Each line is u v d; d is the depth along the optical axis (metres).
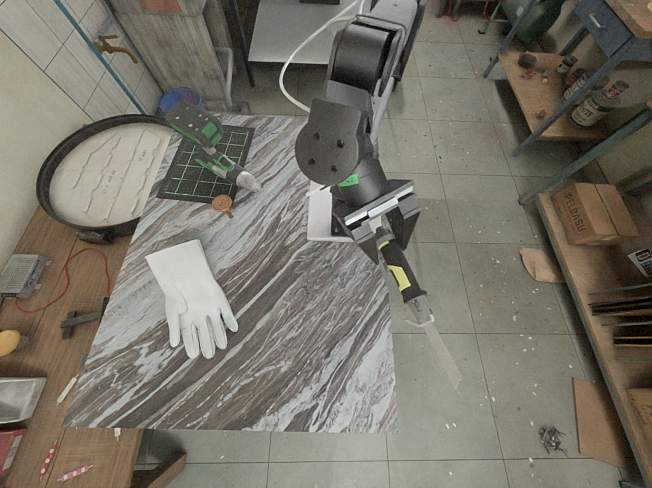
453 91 2.221
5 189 0.970
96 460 0.731
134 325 0.558
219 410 0.501
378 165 0.300
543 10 1.979
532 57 2.047
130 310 0.571
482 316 1.432
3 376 0.805
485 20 2.403
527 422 1.232
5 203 0.971
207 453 1.134
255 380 0.525
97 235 0.931
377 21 0.281
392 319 1.405
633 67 1.677
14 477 0.709
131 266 0.612
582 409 1.257
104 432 0.758
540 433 1.209
